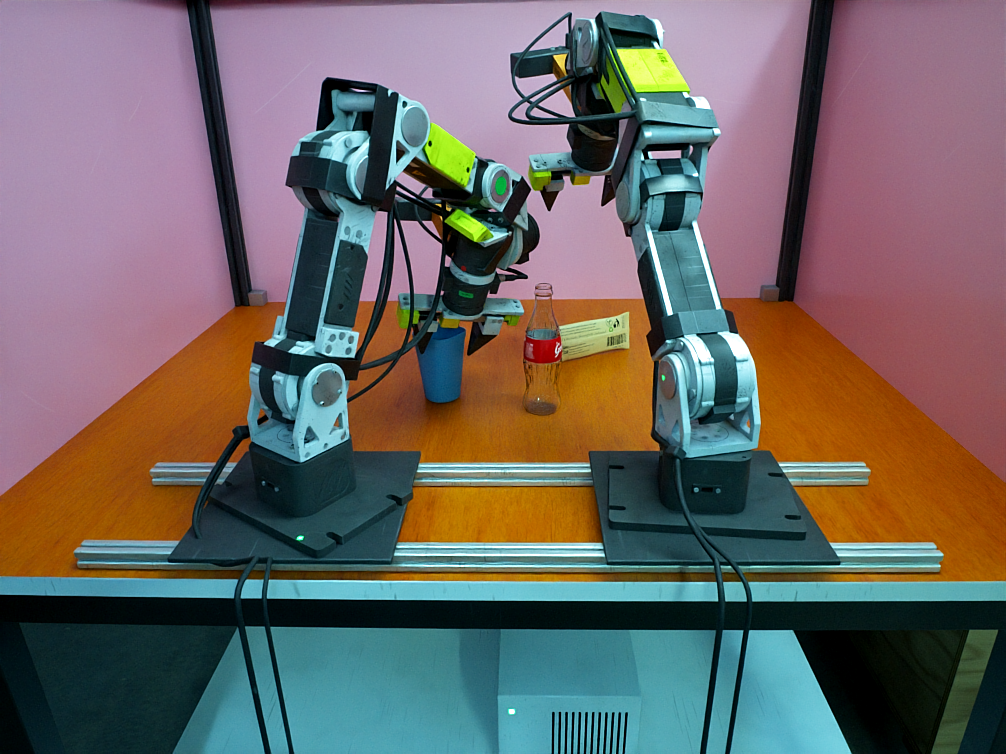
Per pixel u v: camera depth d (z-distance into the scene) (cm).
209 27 129.4
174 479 82.2
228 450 71.3
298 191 67.5
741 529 66.7
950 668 115.2
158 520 76.0
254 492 74.2
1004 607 66.6
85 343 97.3
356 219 67.8
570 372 111.8
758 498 71.3
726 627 68.4
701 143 71.8
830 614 67.5
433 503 78.2
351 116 71.3
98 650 172.2
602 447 89.2
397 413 99.3
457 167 76.6
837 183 122.8
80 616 70.5
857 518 73.9
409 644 140.3
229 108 135.8
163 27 118.3
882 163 107.1
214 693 129.6
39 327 87.9
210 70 130.5
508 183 82.8
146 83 113.0
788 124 133.8
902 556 65.0
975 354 84.9
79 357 95.9
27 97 85.6
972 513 74.3
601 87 79.4
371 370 114.1
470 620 69.1
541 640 118.9
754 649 137.2
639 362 115.1
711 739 118.7
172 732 150.0
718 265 144.5
